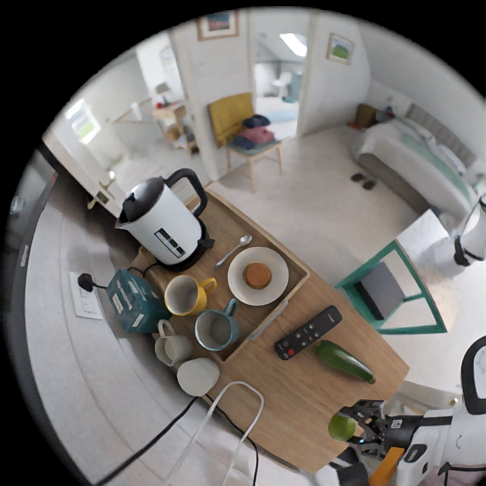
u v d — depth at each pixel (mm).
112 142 1475
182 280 349
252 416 346
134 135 1808
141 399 211
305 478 289
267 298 403
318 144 1777
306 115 1476
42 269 101
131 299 275
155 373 313
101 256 394
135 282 324
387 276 981
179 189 1503
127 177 1637
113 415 125
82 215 342
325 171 1614
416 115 1220
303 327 385
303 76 897
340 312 417
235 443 305
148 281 413
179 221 316
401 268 1352
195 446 213
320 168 1625
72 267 215
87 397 102
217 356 350
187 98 582
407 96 1006
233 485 165
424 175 1075
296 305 418
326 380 374
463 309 1272
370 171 1620
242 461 253
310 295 425
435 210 1081
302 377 376
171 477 67
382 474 87
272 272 425
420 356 1150
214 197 458
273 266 429
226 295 413
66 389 71
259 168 1590
